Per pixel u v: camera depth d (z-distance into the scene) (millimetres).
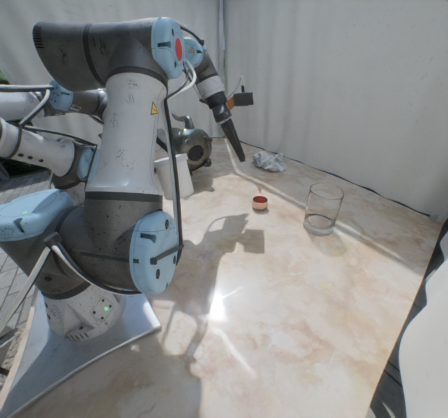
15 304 167
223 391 226
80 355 244
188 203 636
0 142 297
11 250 187
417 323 250
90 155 451
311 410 207
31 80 681
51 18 656
